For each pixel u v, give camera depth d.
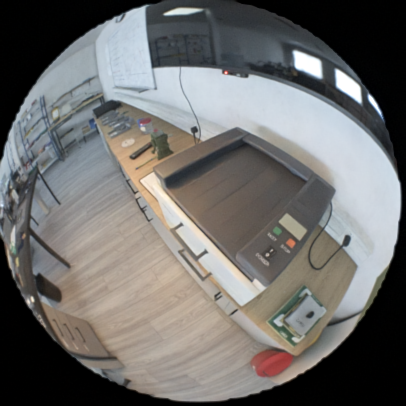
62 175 2.393
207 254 0.389
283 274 0.479
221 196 0.410
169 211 0.473
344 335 0.229
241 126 0.677
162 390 0.480
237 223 0.361
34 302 0.361
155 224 1.220
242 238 0.338
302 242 0.283
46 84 1.416
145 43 0.725
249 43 0.295
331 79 0.191
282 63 0.278
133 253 1.432
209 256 0.384
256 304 0.431
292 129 0.483
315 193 0.352
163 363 0.770
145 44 0.734
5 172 1.396
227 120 0.722
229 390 0.480
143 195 0.745
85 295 1.139
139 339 0.920
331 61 0.139
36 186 2.405
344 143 0.330
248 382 0.536
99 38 1.287
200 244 0.390
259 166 0.465
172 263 1.360
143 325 1.012
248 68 0.375
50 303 0.955
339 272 0.423
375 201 0.279
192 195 0.419
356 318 0.269
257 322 0.391
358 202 0.359
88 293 1.157
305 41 0.150
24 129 1.599
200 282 1.000
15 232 0.718
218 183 0.435
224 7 0.180
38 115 1.862
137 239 1.521
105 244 1.498
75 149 2.952
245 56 0.346
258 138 0.504
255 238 0.303
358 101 0.155
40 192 2.221
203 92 0.723
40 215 1.829
